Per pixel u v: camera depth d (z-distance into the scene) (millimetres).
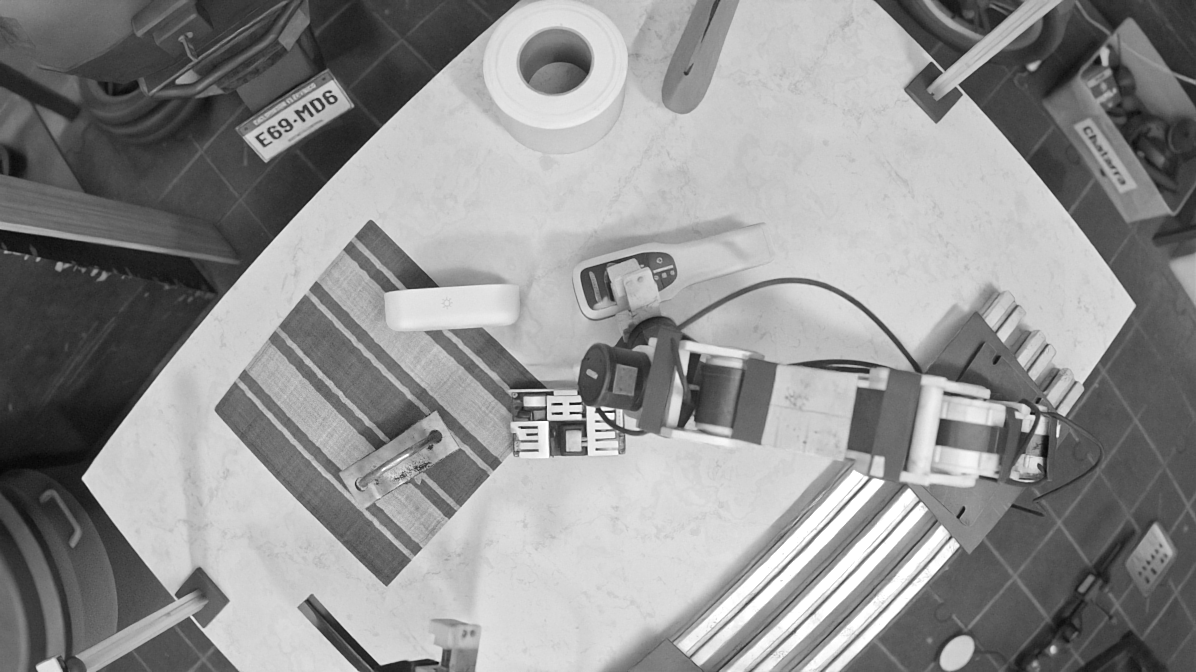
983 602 1614
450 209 927
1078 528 1619
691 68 813
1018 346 905
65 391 1329
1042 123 1653
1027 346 880
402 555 913
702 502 915
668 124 930
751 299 923
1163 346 1634
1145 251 1642
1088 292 923
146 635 733
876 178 928
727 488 916
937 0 1663
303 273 925
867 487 875
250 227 1647
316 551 914
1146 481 1622
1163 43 1522
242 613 911
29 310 1040
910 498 874
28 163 1453
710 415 663
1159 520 1618
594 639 910
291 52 1115
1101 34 1662
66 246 1090
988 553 1619
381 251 925
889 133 930
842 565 872
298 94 1132
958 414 574
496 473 917
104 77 801
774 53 934
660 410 675
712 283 924
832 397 602
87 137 1657
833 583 871
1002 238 925
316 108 1176
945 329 922
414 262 924
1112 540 1617
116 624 1210
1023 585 1616
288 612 911
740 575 898
